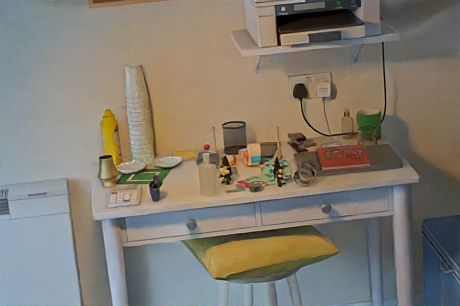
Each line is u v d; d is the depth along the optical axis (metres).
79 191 4.242
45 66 4.101
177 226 3.780
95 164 4.176
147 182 3.941
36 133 4.164
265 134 4.258
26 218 4.076
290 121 4.255
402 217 3.842
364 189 3.815
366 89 4.253
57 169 4.210
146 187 3.896
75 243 4.241
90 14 4.068
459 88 4.290
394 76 4.250
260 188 3.761
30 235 4.094
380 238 4.327
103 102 4.160
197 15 4.109
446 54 4.249
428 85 4.274
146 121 4.096
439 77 4.270
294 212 3.811
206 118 4.217
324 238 3.882
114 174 3.912
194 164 4.083
